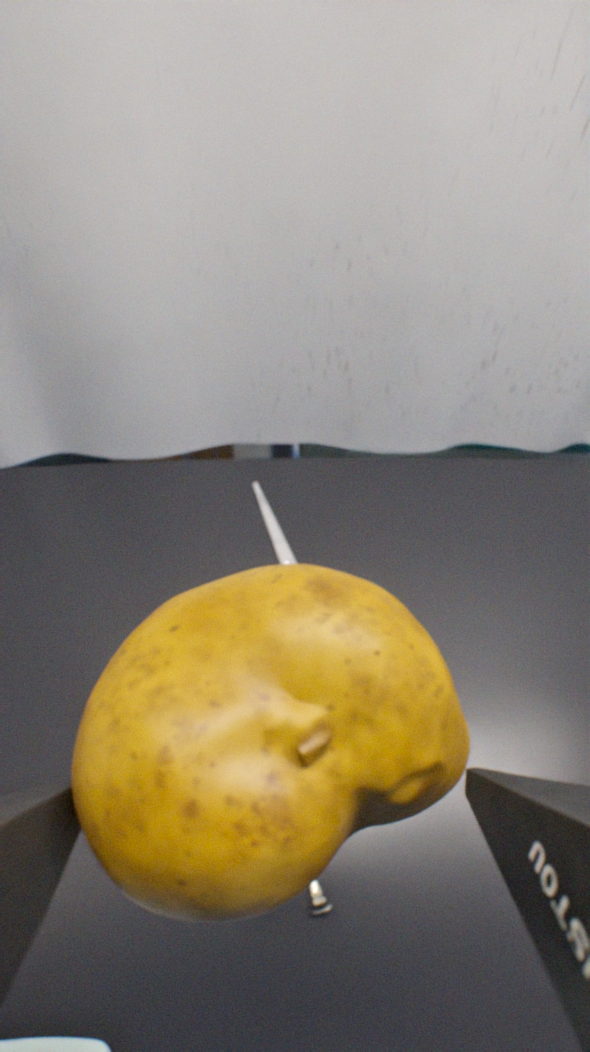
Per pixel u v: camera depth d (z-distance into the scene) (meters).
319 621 0.075
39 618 0.357
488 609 0.383
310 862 0.066
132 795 0.065
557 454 0.686
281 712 0.069
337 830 0.070
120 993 0.231
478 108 0.247
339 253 0.326
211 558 0.397
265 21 0.224
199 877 0.061
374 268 0.330
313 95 0.248
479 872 0.274
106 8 0.213
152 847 0.062
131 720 0.069
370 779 0.073
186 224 0.302
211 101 0.249
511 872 0.074
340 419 0.450
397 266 0.326
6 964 0.059
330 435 0.468
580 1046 0.229
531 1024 0.232
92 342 0.354
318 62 0.236
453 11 0.217
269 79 0.241
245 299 0.355
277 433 0.466
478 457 0.685
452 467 0.470
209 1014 0.228
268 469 0.456
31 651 0.341
